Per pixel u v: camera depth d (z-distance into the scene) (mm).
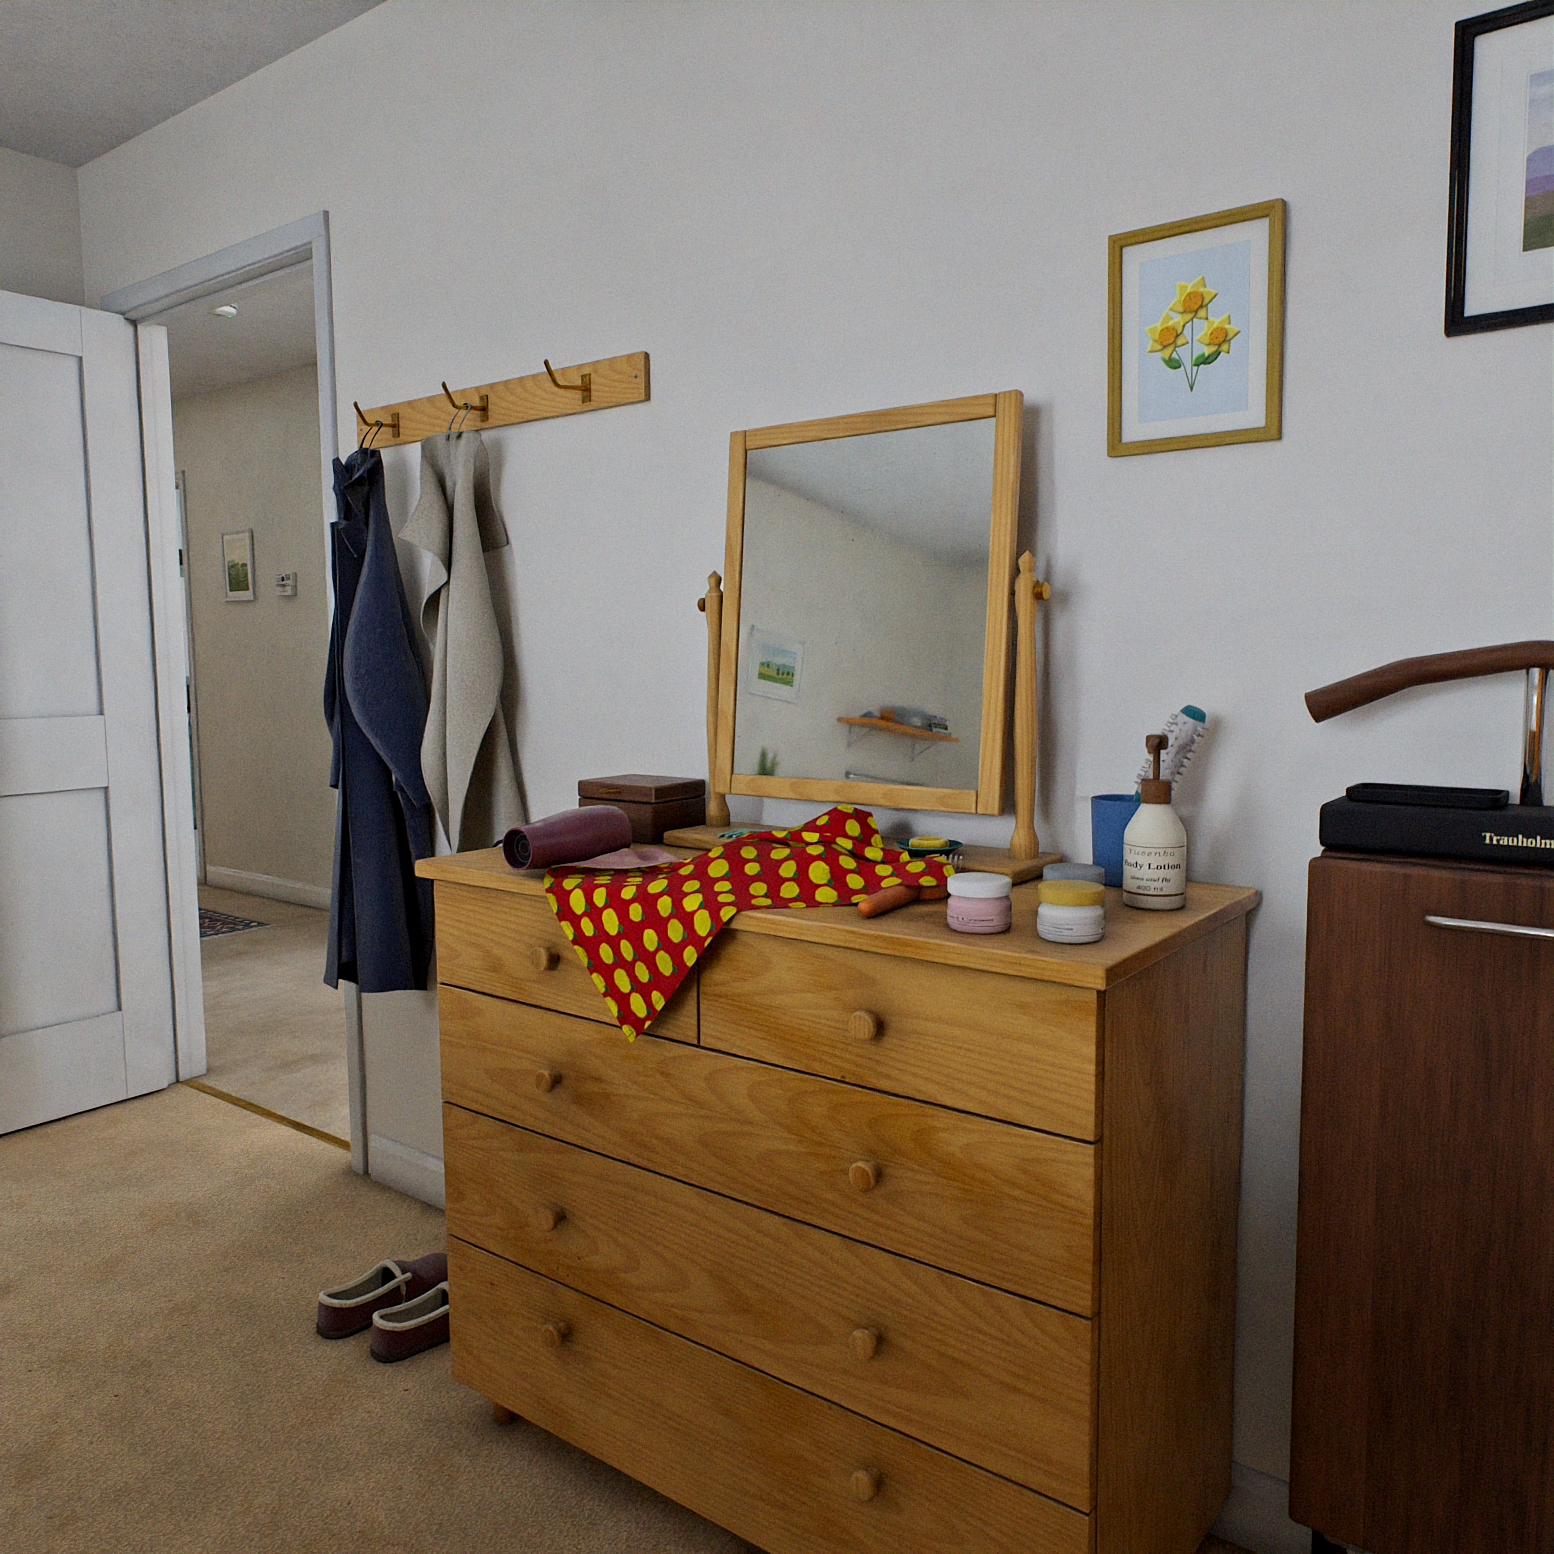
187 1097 3232
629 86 2034
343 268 2543
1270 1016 1524
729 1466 1501
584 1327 1642
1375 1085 1262
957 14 1670
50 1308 2189
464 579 2213
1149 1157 1289
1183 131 1502
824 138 1814
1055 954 1179
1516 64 1280
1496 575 1340
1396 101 1362
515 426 2267
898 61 1730
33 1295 2234
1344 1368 1303
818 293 1842
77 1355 2041
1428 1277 1246
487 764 2322
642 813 1881
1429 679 1301
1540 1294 1186
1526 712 1253
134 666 3164
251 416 5690
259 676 5825
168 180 2930
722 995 1446
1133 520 1579
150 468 3203
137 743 3180
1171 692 1566
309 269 2721
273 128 2654
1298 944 1497
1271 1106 1532
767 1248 1435
